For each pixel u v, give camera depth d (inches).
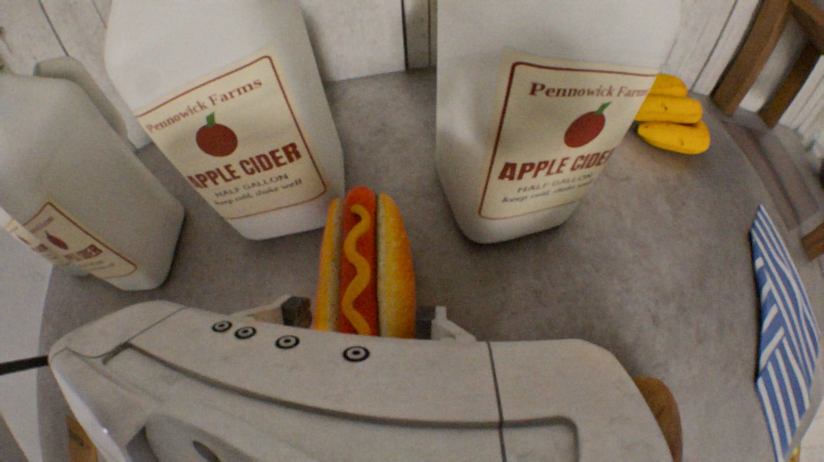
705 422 4.78
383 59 11.71
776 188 9.20
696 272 7.17
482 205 6.23
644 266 7.42
